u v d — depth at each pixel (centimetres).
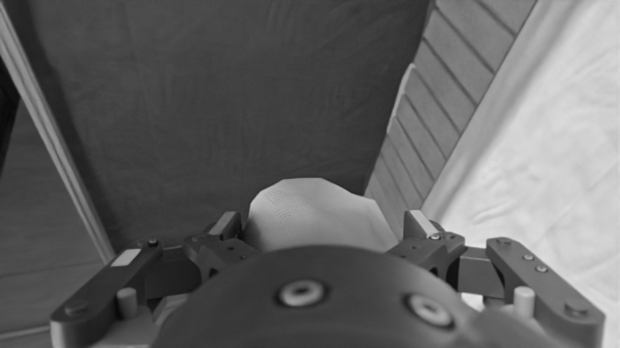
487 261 14.5
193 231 93.4
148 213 84.2
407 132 75.3
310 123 76.2
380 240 18.4
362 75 71.4
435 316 5.6
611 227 39.8
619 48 37.1
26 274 164.6
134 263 13.3
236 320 5.4
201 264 13.9
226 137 73.2
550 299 10.6
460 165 61.3
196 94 65.3
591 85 40.1
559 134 44.2
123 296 11.2
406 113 74.9
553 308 10.1
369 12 62.3
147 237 90.5
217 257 12.5
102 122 64.2
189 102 65.9
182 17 55.1
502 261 13.3
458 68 59.3
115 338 10.5
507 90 50.6
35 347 148.2
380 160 87.6
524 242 50.8
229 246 13.3
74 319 10.0
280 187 18.3
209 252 13.1
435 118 66.3
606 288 41.0
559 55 43.1
